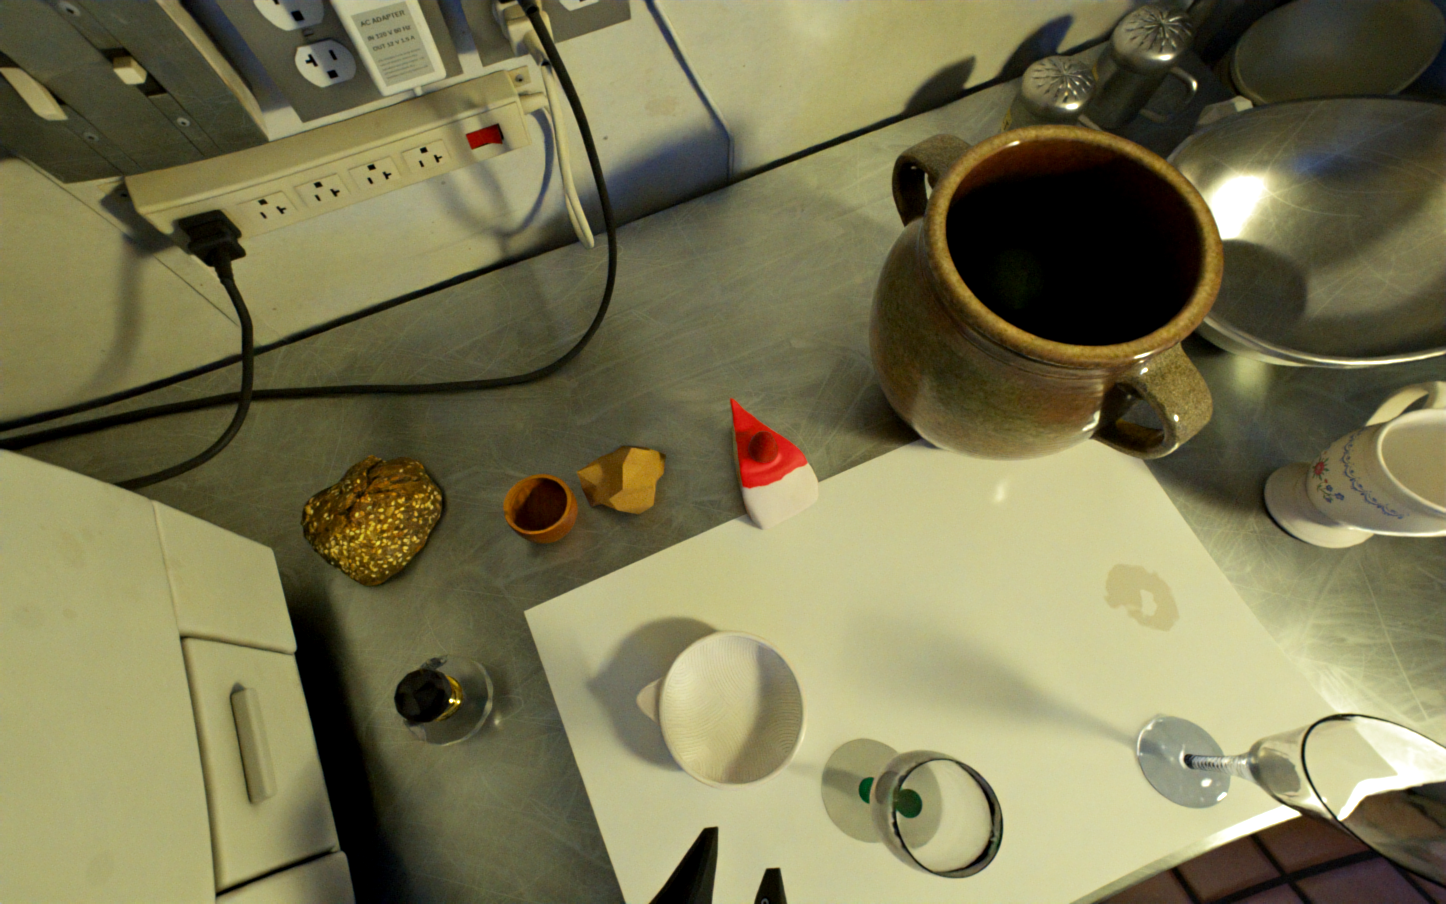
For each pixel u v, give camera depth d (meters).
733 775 0.595
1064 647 0.649
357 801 0.608
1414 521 0.598
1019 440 0.572
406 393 0.733
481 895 0.585
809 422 0.723
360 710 0.632
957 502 0.694
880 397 0.732
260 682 0.530
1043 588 0.667
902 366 0.584
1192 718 0.630
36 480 0.421
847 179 0.822
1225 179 0.772
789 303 0.768
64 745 0.373
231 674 0.502
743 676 0.630
